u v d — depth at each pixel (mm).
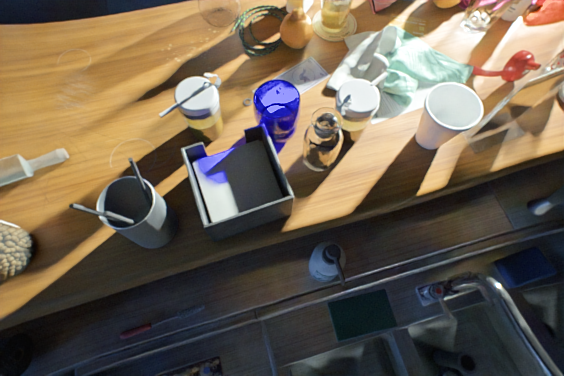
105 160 665
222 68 750
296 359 815
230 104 715
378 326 836
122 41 776
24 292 574
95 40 776
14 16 2210
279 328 841
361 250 778
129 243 604
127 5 2278
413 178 655
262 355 818
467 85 737
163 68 749
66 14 2236
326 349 824
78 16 2234
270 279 753
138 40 778
